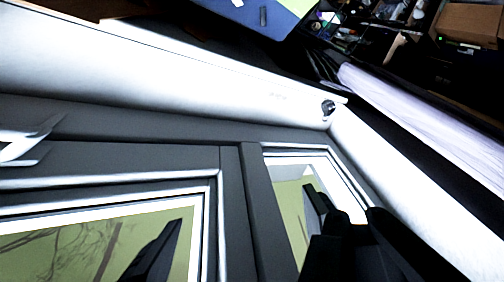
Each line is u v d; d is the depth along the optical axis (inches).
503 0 49.57
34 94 8.80
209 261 6.82
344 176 16.19
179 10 28.70
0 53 8.15
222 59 14.18
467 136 13.97
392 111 18.84
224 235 7.56
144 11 13.72
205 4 19.03
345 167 17.02
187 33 18.52
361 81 23.47
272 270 7.10
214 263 6.84
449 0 53.04
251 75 15.85
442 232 12.14
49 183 6.51
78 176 6.99
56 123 7.84
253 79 15.94
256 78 16.11
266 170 11.76
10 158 6.29
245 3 21.70
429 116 16.32
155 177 8.45
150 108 11.62
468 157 13.35
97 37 9.96
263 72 16.51
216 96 14.10
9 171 6.20
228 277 6.45
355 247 2.21
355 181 15.75
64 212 6.33
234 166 11.04
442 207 12.91
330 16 35.41
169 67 12.09
